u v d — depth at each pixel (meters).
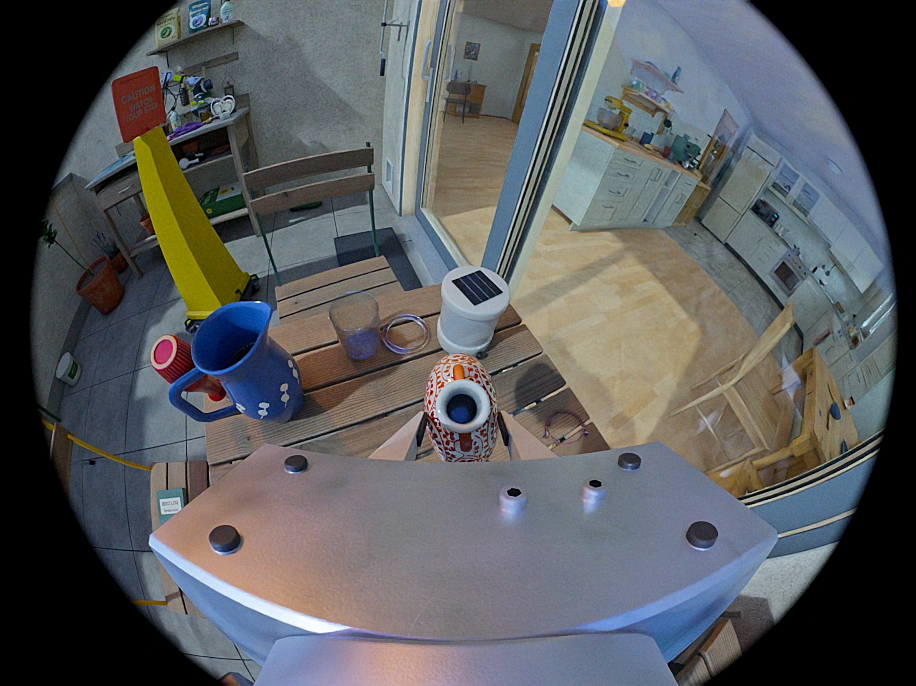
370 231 1.793
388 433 0.363
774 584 0.153
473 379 0.162
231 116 1.006
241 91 1.093
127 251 1.005
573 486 0.051
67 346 0.605
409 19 0.953
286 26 0.883
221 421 0.309
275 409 0.283
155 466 0.374
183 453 0.732
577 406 0.436
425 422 0.154
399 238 1.797
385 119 1.773
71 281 0.665
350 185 0.756
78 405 0.538
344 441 0.343
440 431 0.153
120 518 0.396
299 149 1.693
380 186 2.254
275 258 1.512
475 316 0.367
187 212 0.723
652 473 0.050
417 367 0.436
